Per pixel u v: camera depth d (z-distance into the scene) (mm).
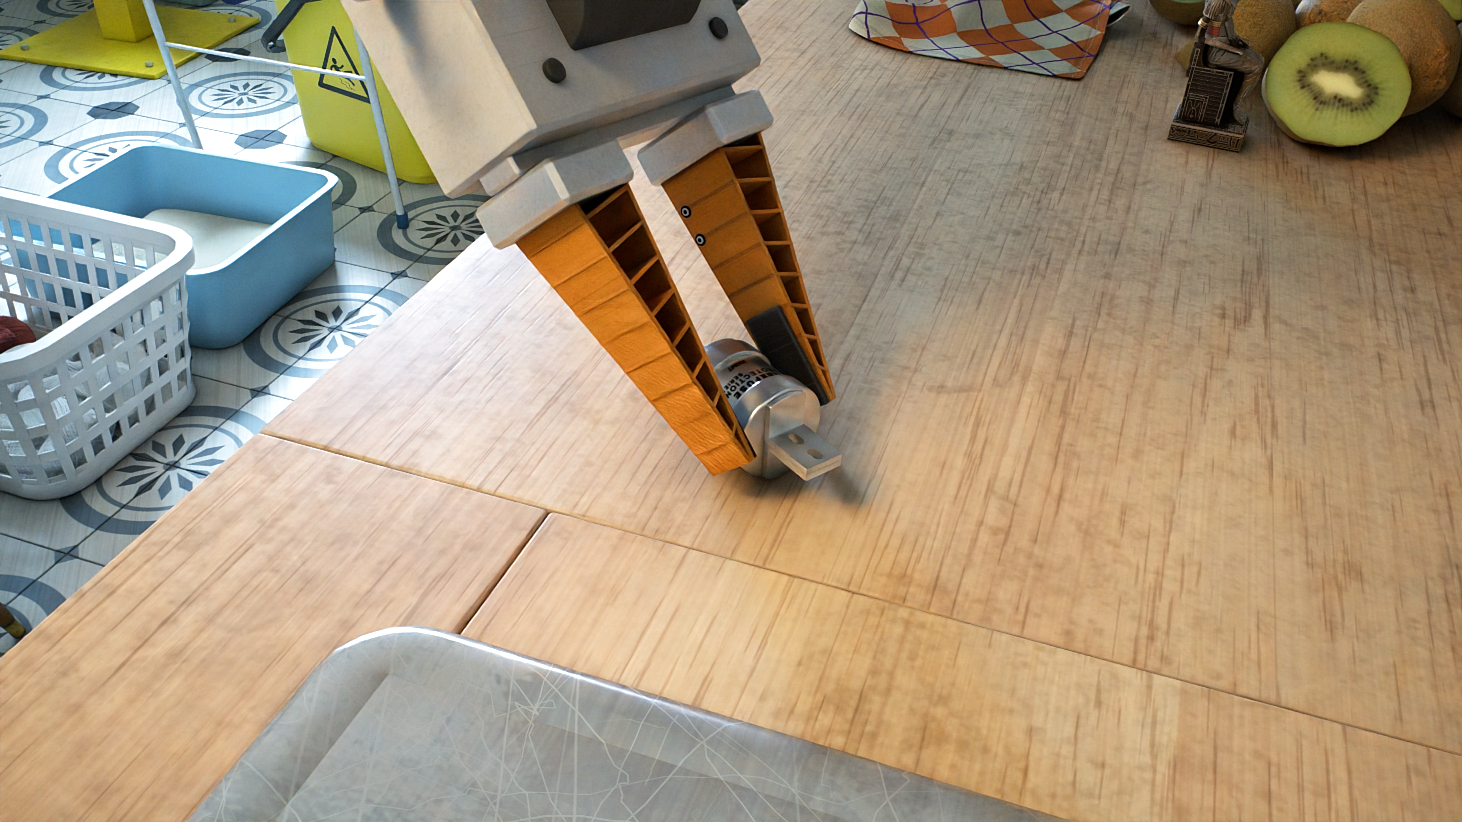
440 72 292
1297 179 517
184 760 258
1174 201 496
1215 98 533
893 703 277
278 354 1990
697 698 276
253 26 3269
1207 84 532
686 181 351
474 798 250
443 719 266
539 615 296
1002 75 607
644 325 307
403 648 280
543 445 351
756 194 359
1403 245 470
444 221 2389
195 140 2401
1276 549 324
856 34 651
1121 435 363
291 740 258
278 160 2591
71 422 1629
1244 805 257
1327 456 358
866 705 276
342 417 358
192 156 2243
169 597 297
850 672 284
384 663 277
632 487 336
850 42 640
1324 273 450
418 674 276
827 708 275
